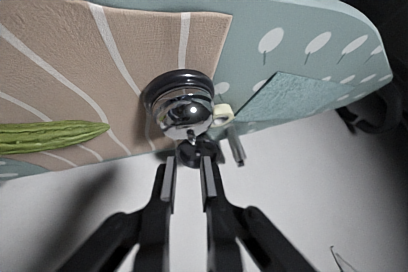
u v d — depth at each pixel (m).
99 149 0.287
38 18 0.091
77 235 0.334
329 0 0.141
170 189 0.086
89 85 0.145
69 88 0.142
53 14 0.091
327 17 0.146
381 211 0.549
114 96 0.168
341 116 0.718
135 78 0.153
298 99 0.317
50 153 0.251
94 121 0.201
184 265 0.356
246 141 0.537
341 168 0.588
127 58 0.130
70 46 0.110
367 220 0.520
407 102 0.765
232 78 0.195
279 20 0.136
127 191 0.390
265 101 0.283
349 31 0.172
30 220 0.326
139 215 0.076
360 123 0.640
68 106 0.164
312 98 0.334
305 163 0.557
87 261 0.056
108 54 0.122
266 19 0.131
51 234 0.325
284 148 0.563
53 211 0.341
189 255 0.366
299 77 0.236
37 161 0.265
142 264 0.053
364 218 0.521
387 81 0.368
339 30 0.167
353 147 0.651
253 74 0.199
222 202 0.080
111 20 0.100
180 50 0.136
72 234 0.333
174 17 0.107
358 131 0.702
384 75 0.326
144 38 0.118
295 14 0.134
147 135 0.288
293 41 0.164
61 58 0.116
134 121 0.228
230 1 0.110
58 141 0.165
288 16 0.134
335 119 0.699
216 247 0.060
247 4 0.116
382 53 0.238
